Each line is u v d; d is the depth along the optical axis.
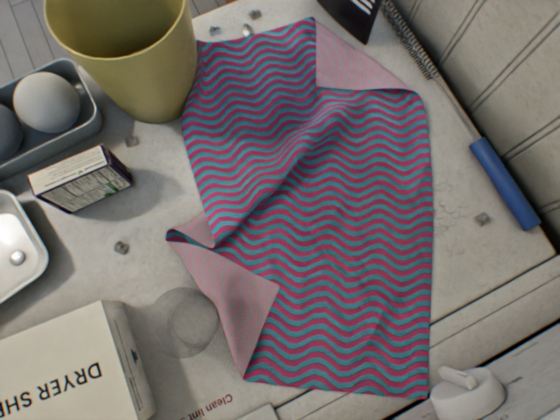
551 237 0.517
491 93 0.503
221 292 0.441
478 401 0.326
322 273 0.466
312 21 0.538
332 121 0.489
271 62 0.532
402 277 0.465
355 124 0.505
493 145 0.543
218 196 0.484
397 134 0.508
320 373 0.440
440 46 0.553
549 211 0.500
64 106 0.458
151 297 0.461
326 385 0.437
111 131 0.509
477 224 0.482
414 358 0.445
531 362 0.378
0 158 0.466
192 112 0.506
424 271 0.467
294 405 0.434
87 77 0.527
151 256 0.472
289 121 0.511
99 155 0.425
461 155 0.503
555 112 0.428
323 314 0.455
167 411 0.432
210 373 0.441
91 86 0.524
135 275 0.466
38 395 0.380
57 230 0.479
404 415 0.407
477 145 0.487
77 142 0.497
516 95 0.467
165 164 0.499
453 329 0.453
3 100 0.495
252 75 0.527
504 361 0.412
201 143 0.504
